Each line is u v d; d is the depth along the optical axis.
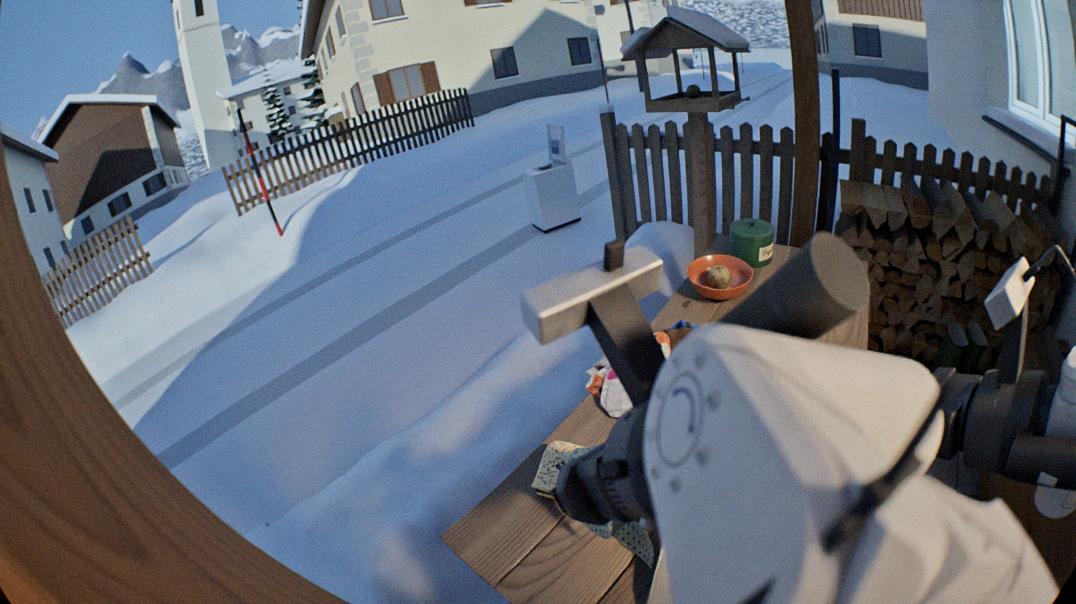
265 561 0.124
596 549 0.368
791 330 0.124
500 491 0.471
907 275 1.019
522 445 1.165
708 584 0.059
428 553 0.880
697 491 0.082
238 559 0.101
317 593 0.146
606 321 0.207
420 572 0.832
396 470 1.112
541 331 0.206
